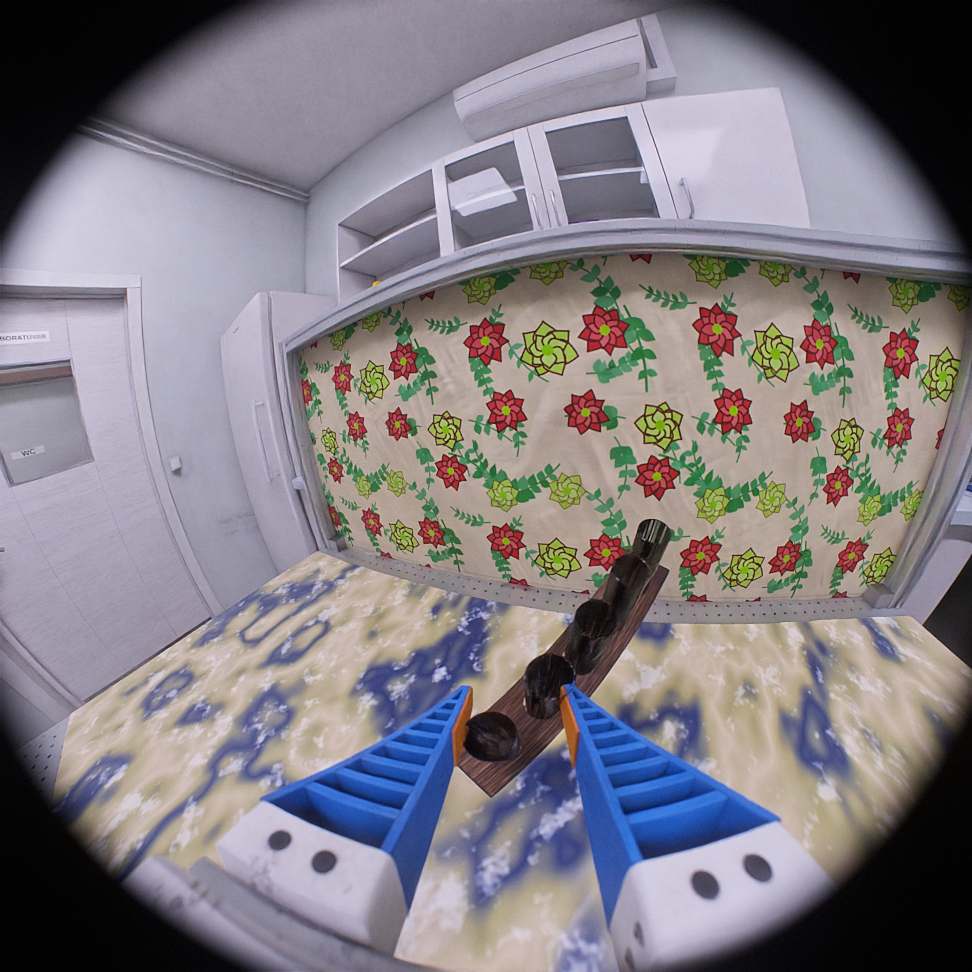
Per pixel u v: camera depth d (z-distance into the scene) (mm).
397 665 390
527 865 113
